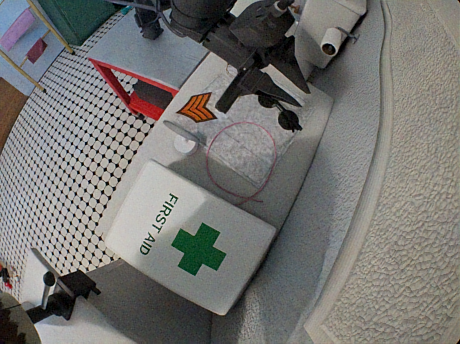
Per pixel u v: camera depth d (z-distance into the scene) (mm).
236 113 471
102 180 1048
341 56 633
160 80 509
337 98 483
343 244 68
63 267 925
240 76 237
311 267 227
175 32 206
